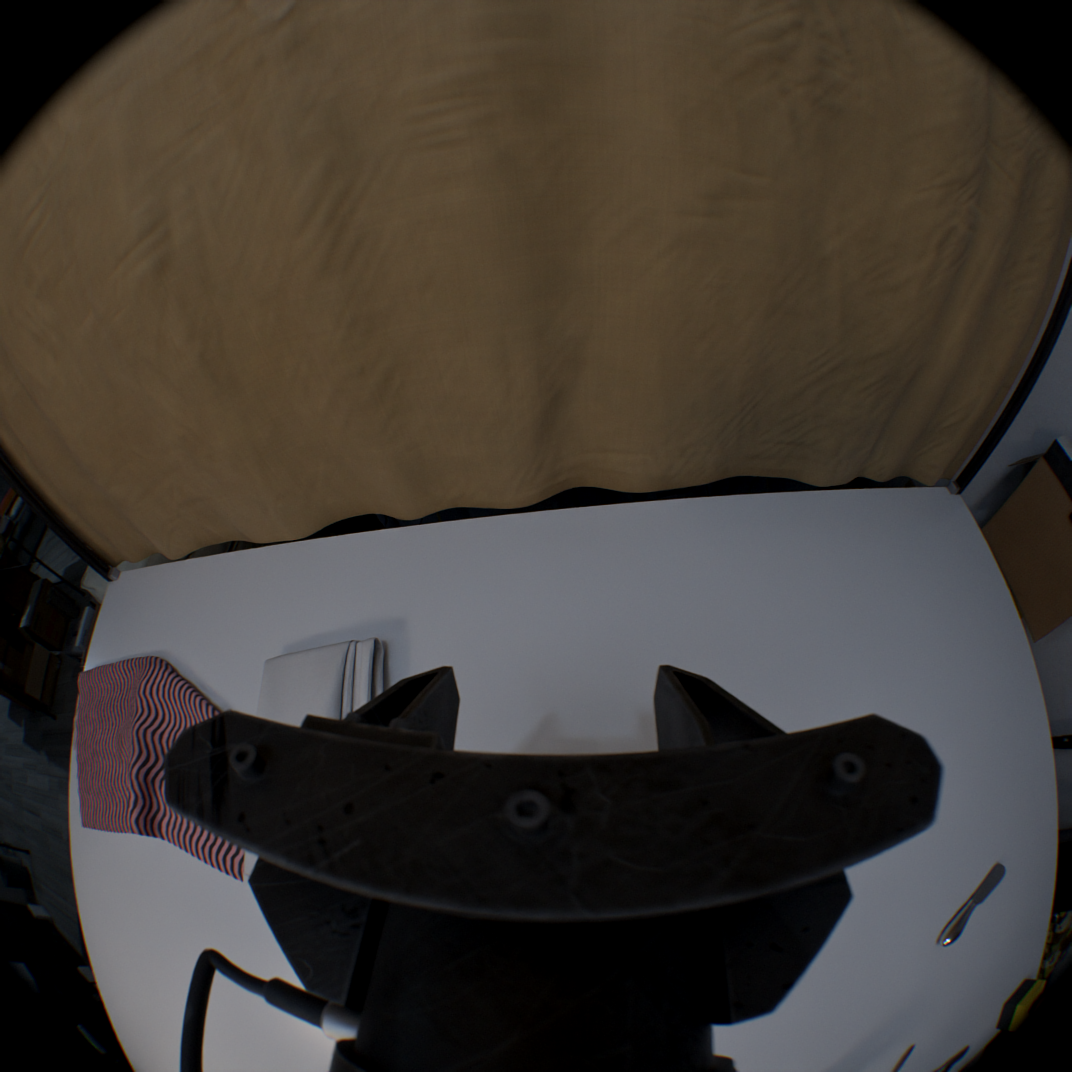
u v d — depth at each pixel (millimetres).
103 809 217
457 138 141
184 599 396
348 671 312
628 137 151
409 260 215
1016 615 295
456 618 371
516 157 159
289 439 334
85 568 1453
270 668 319
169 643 361
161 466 313
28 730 775
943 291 185
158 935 141
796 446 402
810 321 268
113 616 384
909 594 345
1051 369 275
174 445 289
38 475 238
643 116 135
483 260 218
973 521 394
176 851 219
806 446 399
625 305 265
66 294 105
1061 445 261
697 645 342
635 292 254
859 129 96
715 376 316
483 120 132
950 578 347
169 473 325
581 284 254
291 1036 114
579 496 685
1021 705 225
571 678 335
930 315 212
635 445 385
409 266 219
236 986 137
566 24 74
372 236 194
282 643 361
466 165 158
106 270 114
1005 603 310
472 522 431
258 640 363
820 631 336
